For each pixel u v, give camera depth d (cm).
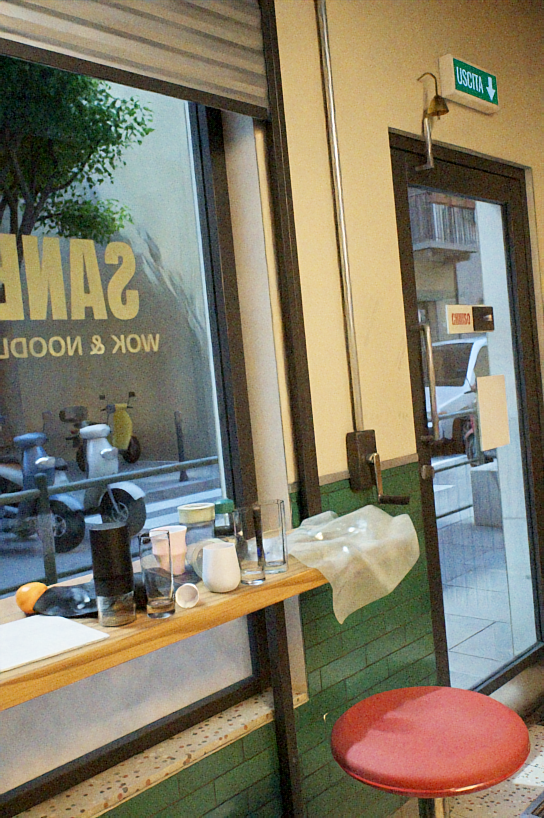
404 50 252.7
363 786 221.6
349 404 224.7
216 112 207.7
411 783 125.2
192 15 181.0
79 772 170.2
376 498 231.5
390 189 243.8
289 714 195.4
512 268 311.3
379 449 234.1
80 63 158.4
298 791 196.5
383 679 230.3
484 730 134.5
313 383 213.7
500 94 299.1
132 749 180.3
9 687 108.6
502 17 303.0
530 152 315.7
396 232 245.2
